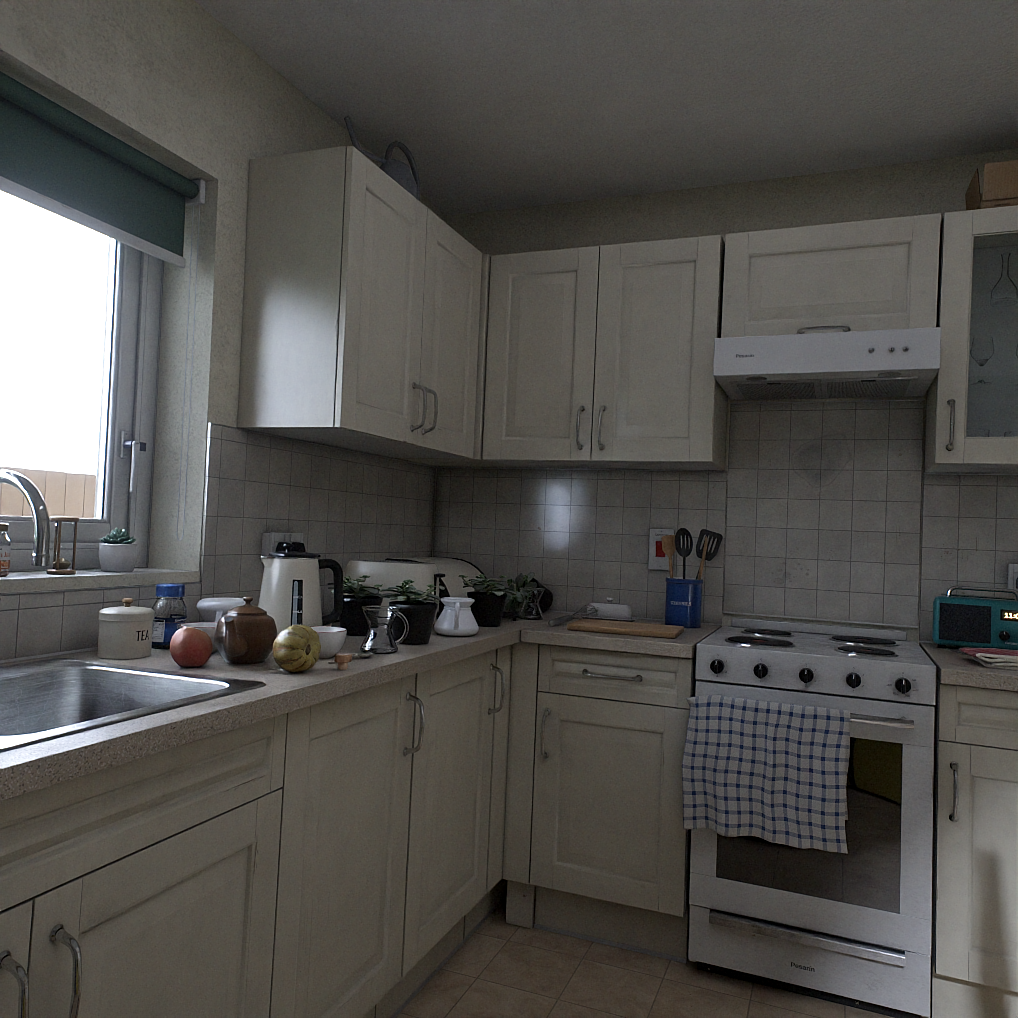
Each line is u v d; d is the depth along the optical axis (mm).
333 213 2162
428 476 3279
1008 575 2593
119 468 2116
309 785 1616
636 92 2394
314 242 2180
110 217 1943
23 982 1011
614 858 2438
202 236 2174
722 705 2256
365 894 1814
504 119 2579
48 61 1709
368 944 1833
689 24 2076
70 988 1120
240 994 1448
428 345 2569
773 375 2466
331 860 1686
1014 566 2569
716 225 2984
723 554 2916
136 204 2012
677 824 2375
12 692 1499
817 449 2819
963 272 2405
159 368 2208
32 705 1534
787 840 2189
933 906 2183
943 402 2408
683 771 2293
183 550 2155
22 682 1518
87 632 1815
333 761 1680
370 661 1819
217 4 2085
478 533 3260
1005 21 2033
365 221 2230
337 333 2143
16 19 1645
